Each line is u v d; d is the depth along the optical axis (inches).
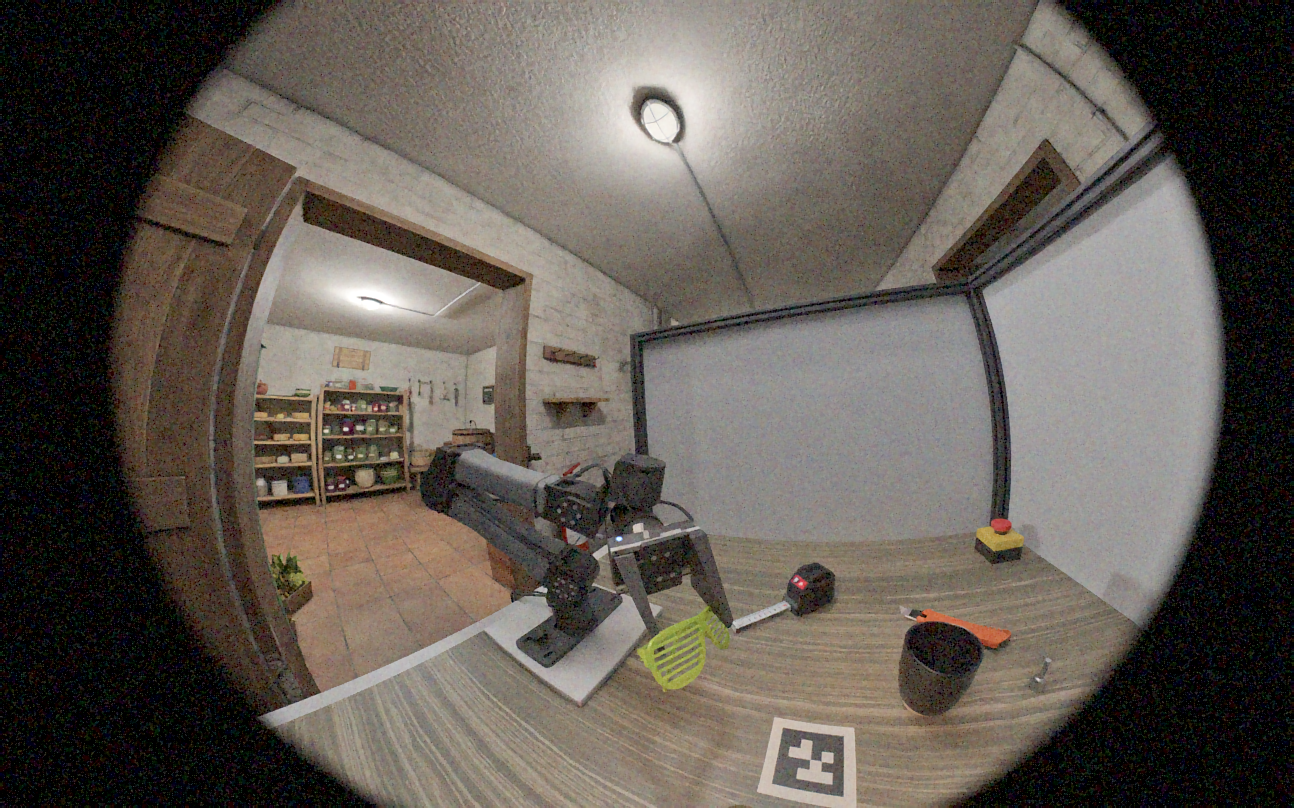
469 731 3.59
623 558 8.08
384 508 74.37
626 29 14.67
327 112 11.64
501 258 41.99
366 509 68.93
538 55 16.09
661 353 30.61
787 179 38.48
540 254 50.98
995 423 14.01
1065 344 7.49
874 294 19.93
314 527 43.85
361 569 35.73
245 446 10.24
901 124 22.64
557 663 8.33
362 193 19.74
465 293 71.03
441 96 17.31
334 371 82.01
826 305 21.91
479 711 4.70
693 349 28.83
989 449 14.21
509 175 33.64
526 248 47.54
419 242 29.55
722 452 25.88
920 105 18.59
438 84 15.67
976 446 14.90
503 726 4.30
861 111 22.53
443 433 133.07
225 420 7.73
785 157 33.52
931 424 17.28
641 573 8.57
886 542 17.00
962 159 24.35
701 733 4.85
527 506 12.25
